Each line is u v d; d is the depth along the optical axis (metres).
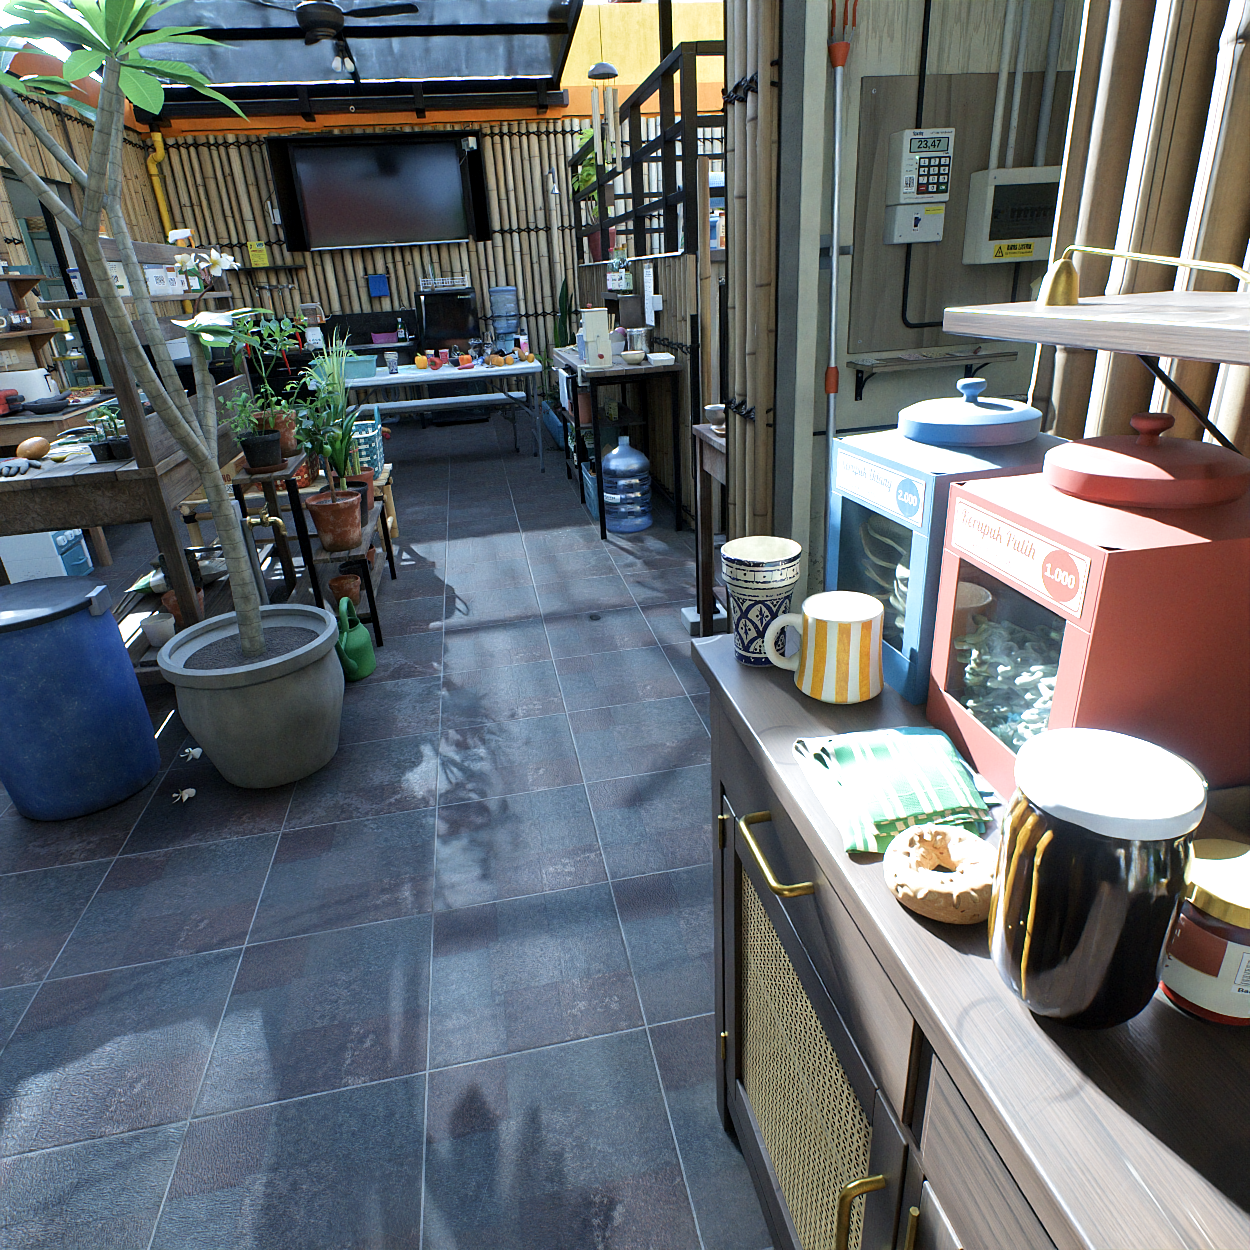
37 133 1.912
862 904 0.585
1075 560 0.562
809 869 0.739
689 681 2.730
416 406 6.136
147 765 2.321
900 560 0.862
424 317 7.337
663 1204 1.211
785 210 1.835
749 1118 1.128
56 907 1.885
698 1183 1.236
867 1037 0.653
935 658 0.773
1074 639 0.573
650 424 4.928
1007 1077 0.454
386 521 3.737
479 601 3.518
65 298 7.163
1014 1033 0.479
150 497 2.333
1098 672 0.567
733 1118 1.239
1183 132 0.787
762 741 0.786
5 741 2.080
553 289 8.084
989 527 0.659
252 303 7.656
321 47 6.294
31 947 1.772
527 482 5.492
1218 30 0.752
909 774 0.680
